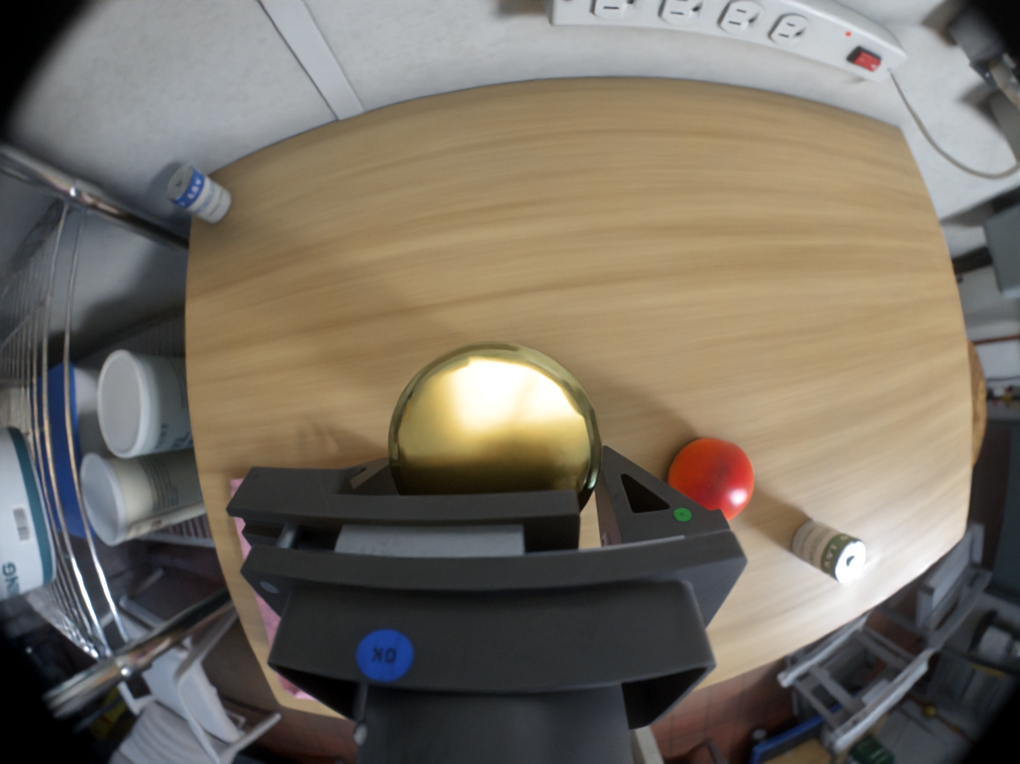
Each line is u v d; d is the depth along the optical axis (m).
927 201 0.270
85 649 0.129
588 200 0.266
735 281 0.264
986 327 0.723
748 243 0.265
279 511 0.078
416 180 0.267
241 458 0.258
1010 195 0.316
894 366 0.261
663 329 0.262
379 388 0.260
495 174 0.267
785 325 0.262
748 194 0.267
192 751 0.579
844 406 0.259
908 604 1.107
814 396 0.260
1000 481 0.895
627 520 0.105
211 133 0.222
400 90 0.259
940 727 0.551
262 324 0.262
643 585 0.065
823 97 0.267
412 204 0.266
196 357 0.261
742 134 0.270
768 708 1.093
